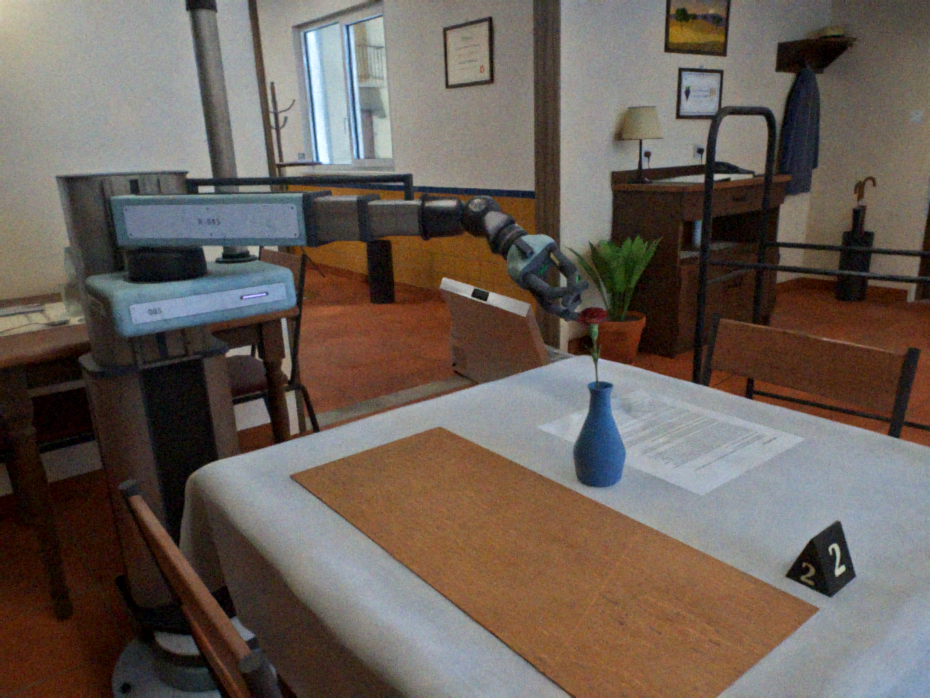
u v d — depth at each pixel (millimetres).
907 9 4700
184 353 1600
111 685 1663
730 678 589
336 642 681
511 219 1191
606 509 862
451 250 5299
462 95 4832
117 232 1347
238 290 1394
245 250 1562
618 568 743
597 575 732
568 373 1375
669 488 914
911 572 722
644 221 3893
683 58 4175
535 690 586
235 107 2637
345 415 3271
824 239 5422
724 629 647
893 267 5087
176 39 2468
